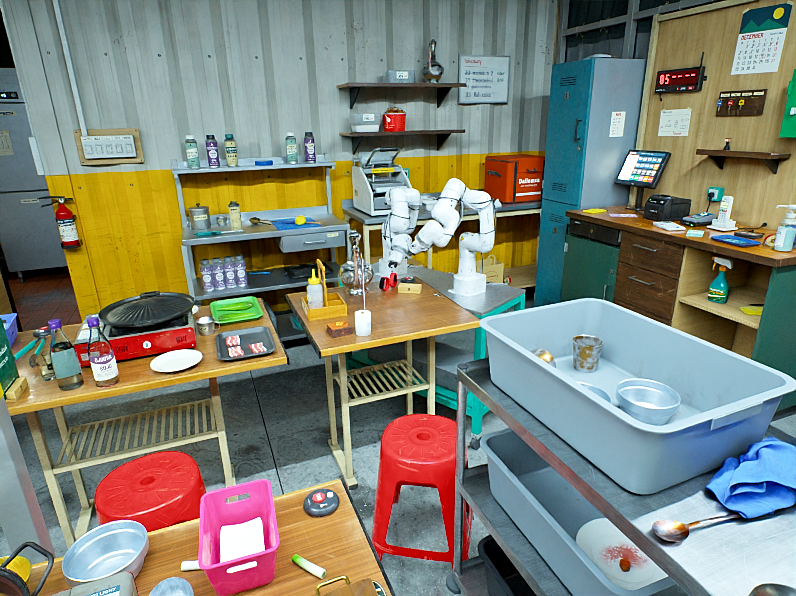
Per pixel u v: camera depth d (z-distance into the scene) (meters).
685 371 1.086
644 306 2.777
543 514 1.046
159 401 2.836
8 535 1.151
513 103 3.904
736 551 0.731
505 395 1.153
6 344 1.469
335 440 2.364
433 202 3.542
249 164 3.259
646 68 3.114
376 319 1.966
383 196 3.320
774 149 2.529
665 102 3.059
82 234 3.054
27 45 2.689
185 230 3.131
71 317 4.108
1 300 2.782
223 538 0.912
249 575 0.822
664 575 1.054
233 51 3.110
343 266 2.217
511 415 1.036
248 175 3.363
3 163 4.651
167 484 1.507
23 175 4.736
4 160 4.647
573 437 0.952
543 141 4.111
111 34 2.832
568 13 3.784
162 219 3.247
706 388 1.044
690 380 1.076
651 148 3.199
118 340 1.623
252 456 2.352
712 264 2.612
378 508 1.684
